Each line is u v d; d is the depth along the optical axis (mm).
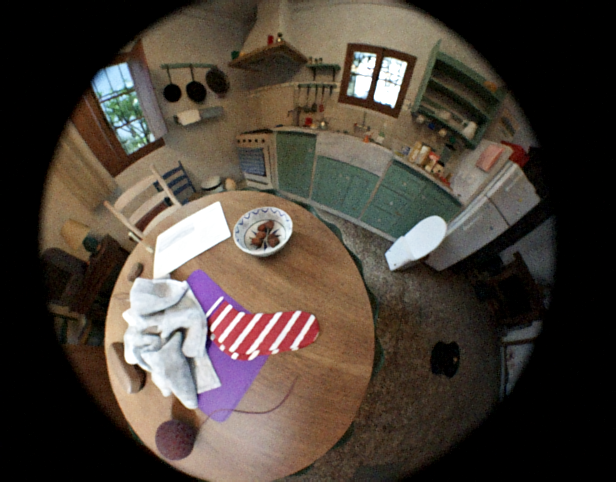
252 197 409
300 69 600
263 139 1009
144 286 151
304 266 268
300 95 873
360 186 1030
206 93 570
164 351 84
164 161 695
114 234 411
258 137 1014
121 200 248
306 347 172
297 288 238
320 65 472
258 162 1208
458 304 735
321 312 212
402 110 562
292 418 83
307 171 1187
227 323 178
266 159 1209
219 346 151
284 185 1498
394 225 1110
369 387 456
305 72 622
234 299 213
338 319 204
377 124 816
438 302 809
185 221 323
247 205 381
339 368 146
